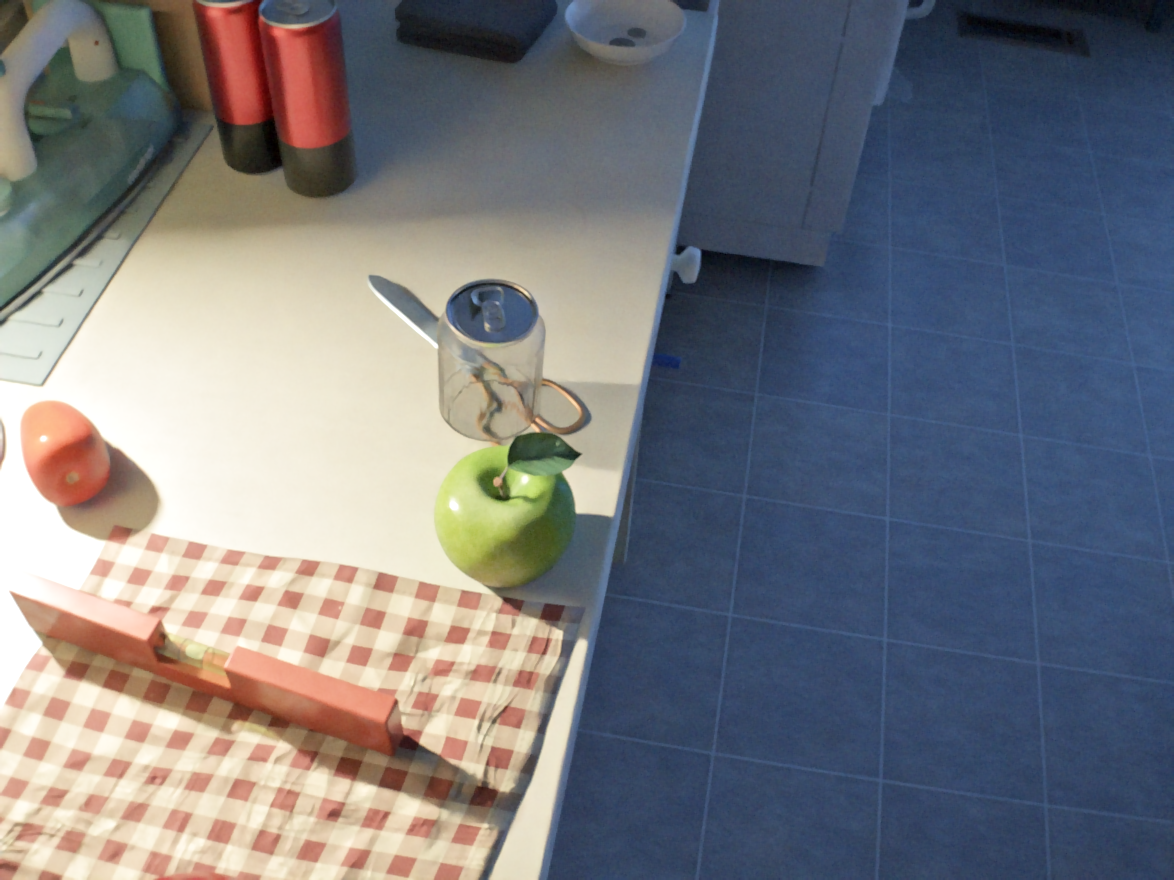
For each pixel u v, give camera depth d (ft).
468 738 2.019
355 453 2.434
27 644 2.106
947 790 5.102
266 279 2.777
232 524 2.304
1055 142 8.425
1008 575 5.877
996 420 6.575
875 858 4.891
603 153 3.144
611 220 2.957
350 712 1.903
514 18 3.425
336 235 2.889
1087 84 8.991
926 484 6.253
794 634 5.619
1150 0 10.021
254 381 2.559
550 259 2.852
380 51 3.456
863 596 5.772
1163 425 6.594
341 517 2.325
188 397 2.522
